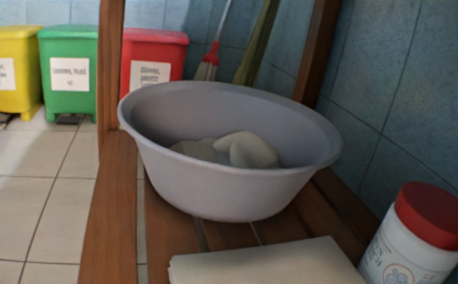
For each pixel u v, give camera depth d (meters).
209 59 1.158
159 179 0.406
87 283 0.286
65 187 0.696
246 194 0.369
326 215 0.479
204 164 0.316
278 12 0.989
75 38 0.865
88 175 0.764
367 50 0.575
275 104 0.614
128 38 0.920
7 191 0.626
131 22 1.142
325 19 0.640
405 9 0.464
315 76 0.706
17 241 0.504
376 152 0.555
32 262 0.474
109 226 0.374
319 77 0.711
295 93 0.756
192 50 1.271
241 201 0.379
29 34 0.837
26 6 0.973
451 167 0.386
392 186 0.510
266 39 0.883
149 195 0.452
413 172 0.462
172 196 0.411
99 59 0.558
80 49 0.892
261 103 0.627
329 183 0.579
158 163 0.377
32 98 0.980
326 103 0.726
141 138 0.342
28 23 1.009
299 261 0.331
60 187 0.692
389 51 0.514
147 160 0.402
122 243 0.352
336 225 0.457
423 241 0.262
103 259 0.322
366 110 0.585
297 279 0.305
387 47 0.519
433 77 0.418
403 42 0.478
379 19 0.533
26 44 0.843
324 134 0.499
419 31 0.438
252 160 0.512
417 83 0.453
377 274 0.309
